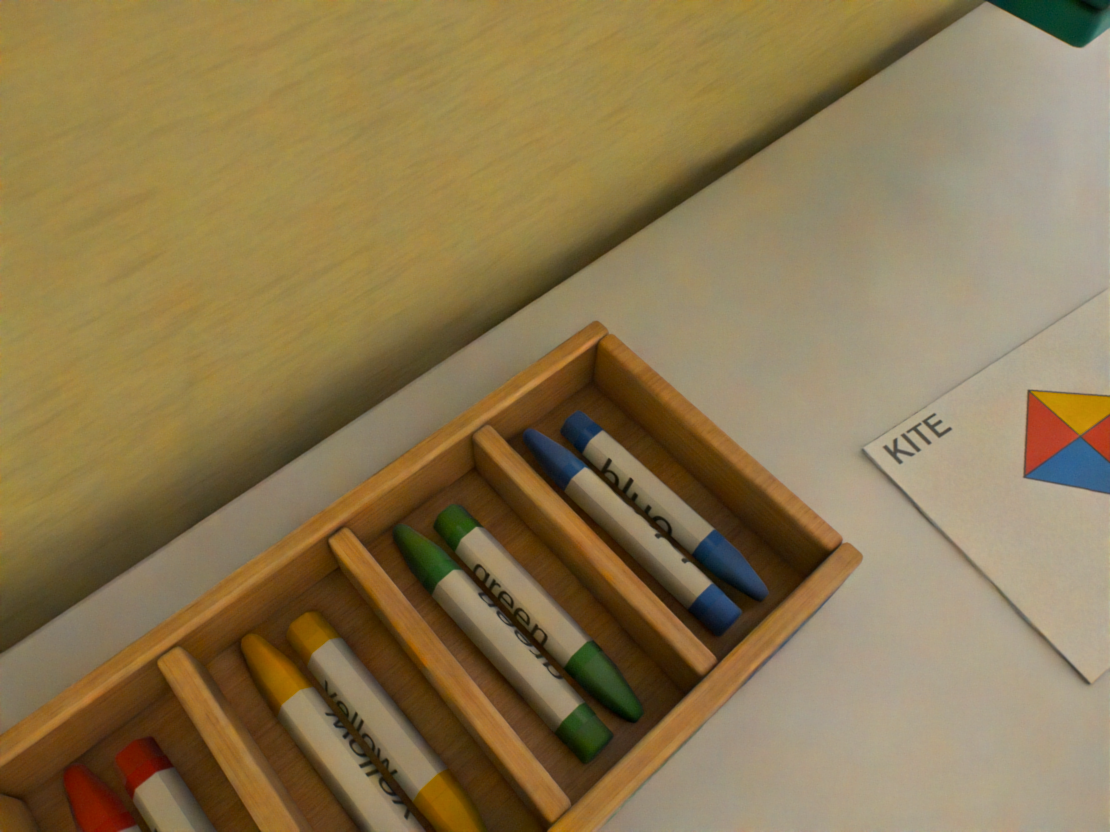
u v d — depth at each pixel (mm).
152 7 188
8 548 268
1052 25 245
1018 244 382
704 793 256
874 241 381
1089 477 316
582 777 252
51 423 247
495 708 239
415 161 278
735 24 353
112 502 287
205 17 198
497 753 231
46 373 234
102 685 236
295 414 325
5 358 222
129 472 283
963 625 286
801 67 419
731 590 285
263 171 239
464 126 282
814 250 377
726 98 389
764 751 263
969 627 286
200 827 234
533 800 226
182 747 254
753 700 271
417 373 365
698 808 254
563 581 285
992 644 283
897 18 458
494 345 345
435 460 281
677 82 353
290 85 226
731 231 382
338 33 226
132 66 194
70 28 180
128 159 209
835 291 365
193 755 253
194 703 236
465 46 259
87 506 280
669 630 250
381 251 296
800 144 415
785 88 423
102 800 237
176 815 234
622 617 269
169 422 280
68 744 242
